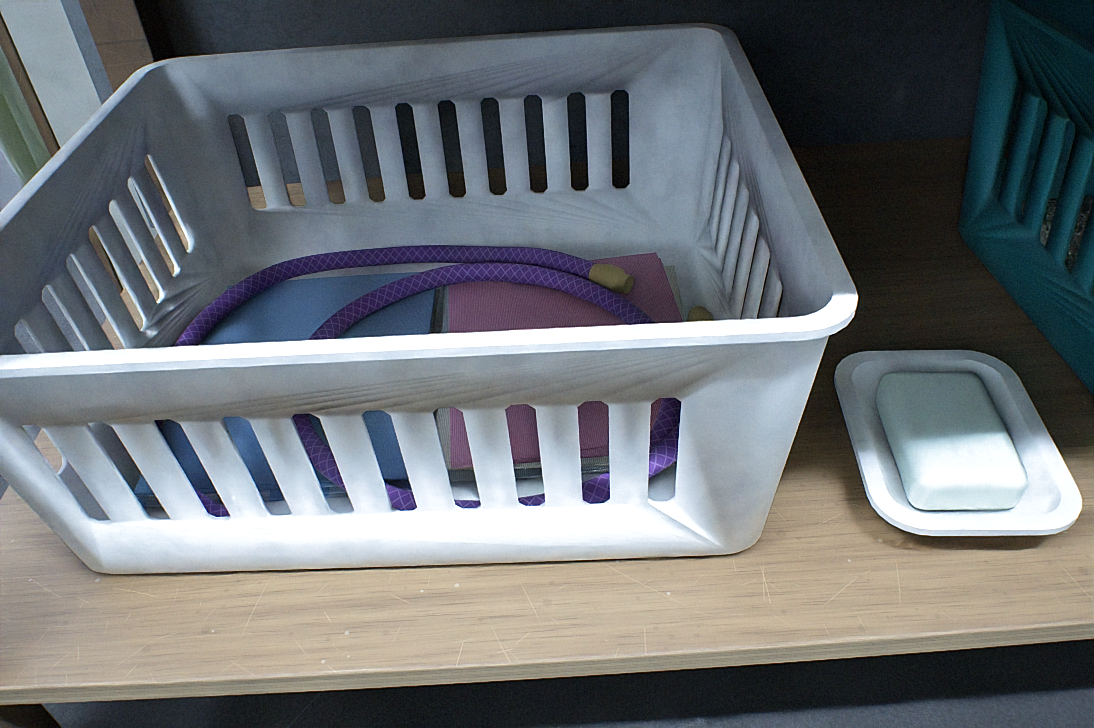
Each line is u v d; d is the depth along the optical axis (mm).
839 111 723
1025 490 414
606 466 440
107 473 359
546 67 540
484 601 396
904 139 741
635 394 324
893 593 385
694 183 578
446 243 613
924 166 680
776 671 489
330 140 726
